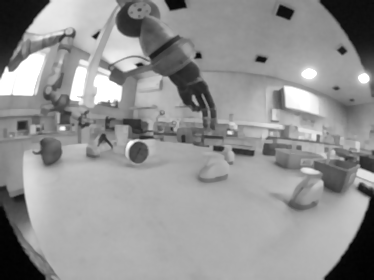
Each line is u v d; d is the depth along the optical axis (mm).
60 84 1244
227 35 1510
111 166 265
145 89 3476
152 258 61
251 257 56
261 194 162
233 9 863
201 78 157
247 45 1652
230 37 1548
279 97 2635
